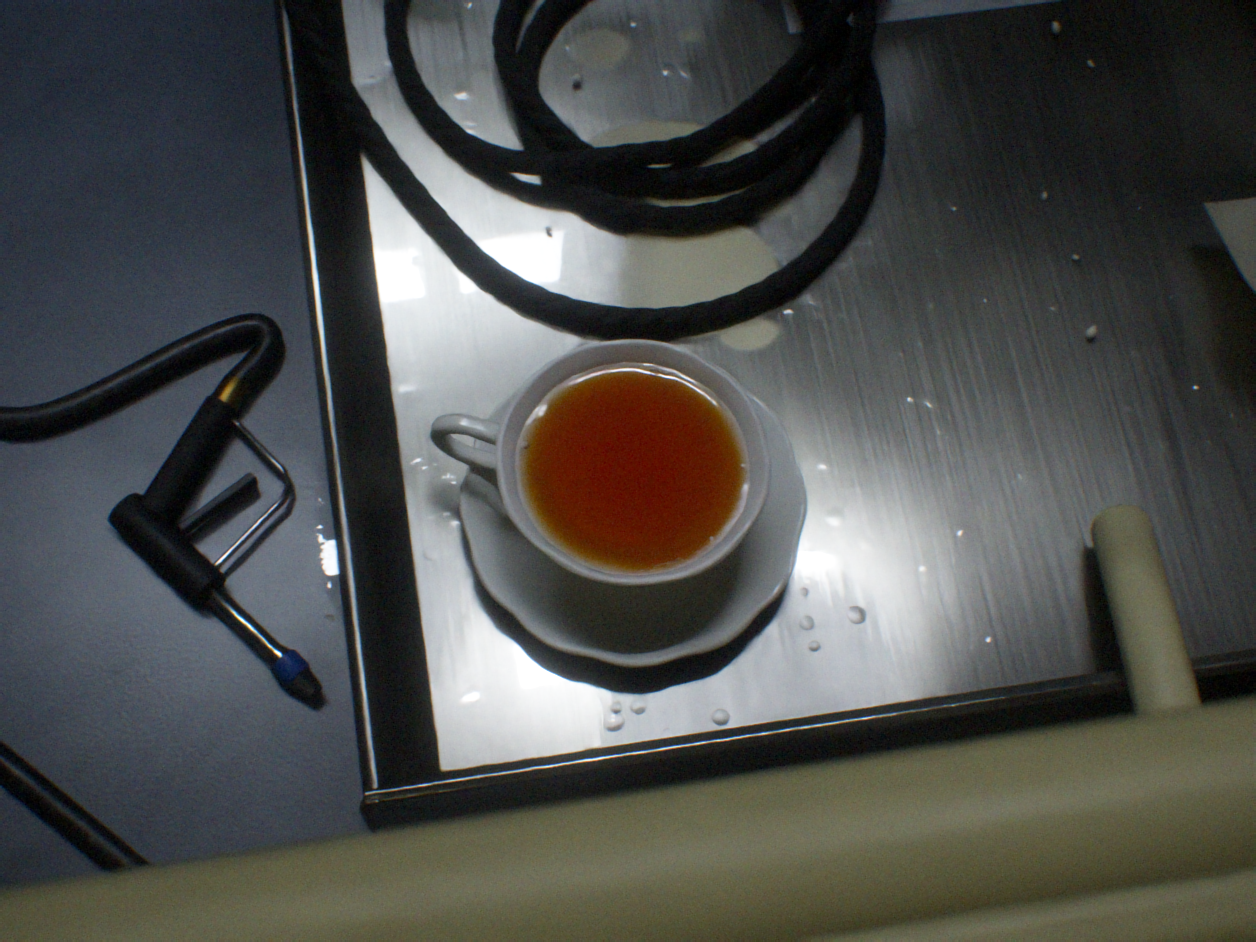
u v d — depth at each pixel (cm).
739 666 78.1
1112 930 9.7
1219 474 81.8
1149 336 84.3
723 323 84.0
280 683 164.0
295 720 162.8
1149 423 82.7
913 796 10.0
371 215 85.9
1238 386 83.5
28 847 158.2
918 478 81.5
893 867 9.7
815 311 84.5
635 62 89.3
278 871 9.8
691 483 75.6
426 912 9.6
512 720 77.0
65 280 177.9
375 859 9.8
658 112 88.3
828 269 85.3
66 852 158.2
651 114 88.2
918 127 88.3
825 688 77.8
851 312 84.5
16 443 171.7
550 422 76.5
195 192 181.8
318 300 81.1
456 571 79.4
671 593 78.5
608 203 85.0
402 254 85.1
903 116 88.5
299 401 173.9
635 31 90.0
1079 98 89.1
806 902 9.7
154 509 166.2
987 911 9.8
